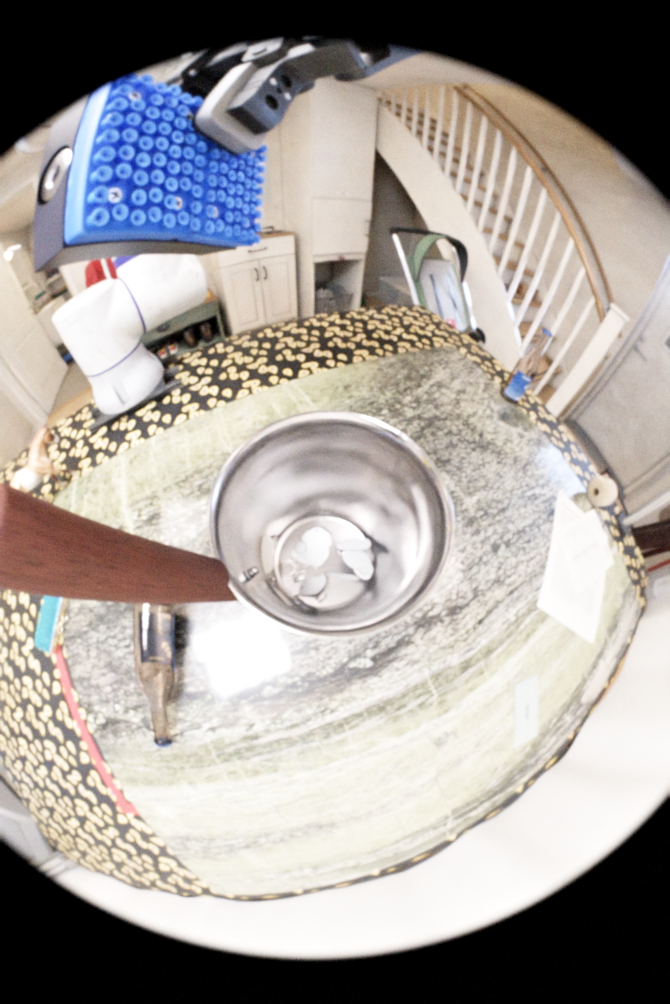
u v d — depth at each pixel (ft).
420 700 0.929
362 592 1.166
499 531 1.301
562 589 1.108
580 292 2.714
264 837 0.534
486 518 1.340
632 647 0.773
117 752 0.705
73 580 0.205
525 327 3.933
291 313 6.232
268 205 3.891
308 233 4.121
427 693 0.943
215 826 0.547
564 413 4.916
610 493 1.171
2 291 2.166
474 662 0.991
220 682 0.979
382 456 0.872
